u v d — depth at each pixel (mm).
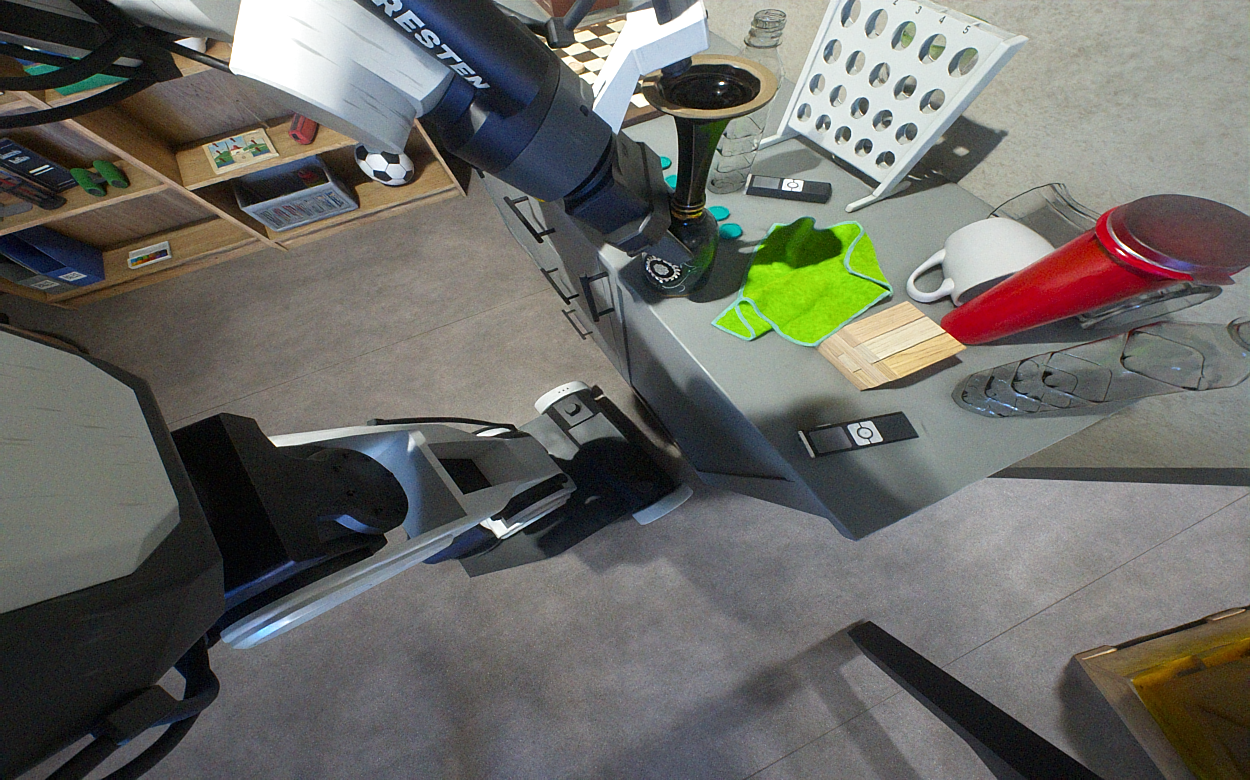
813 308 404
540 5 675
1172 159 331
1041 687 937
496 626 1038
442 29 139
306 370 1398
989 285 400
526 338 1416
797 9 515
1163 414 444
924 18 323
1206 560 1033
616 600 1052
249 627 216
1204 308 367
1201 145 314
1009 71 382
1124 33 313
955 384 366
